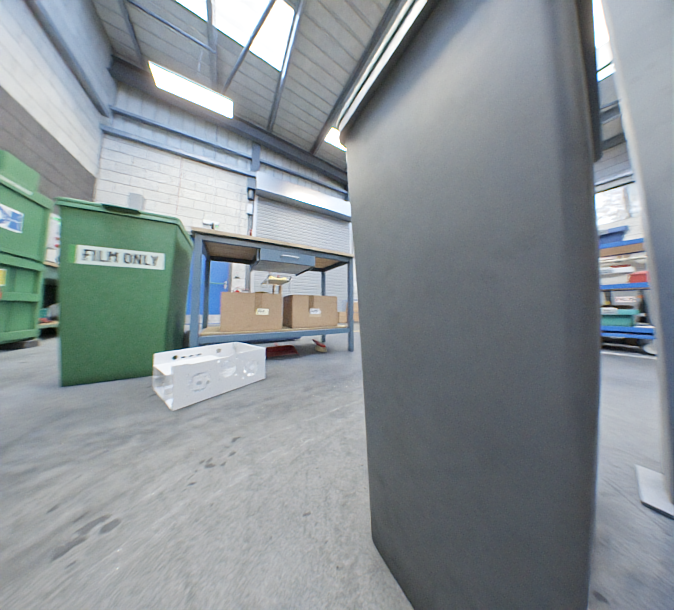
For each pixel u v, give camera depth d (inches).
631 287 49.02
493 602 5.03
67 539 9.65
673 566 8.19
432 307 6.99
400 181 8.14
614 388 28.17
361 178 10.57
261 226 183.82
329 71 139.40
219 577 8.53
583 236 3.82
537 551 4.29
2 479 12.93
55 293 96.45
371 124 9.67
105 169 126.56
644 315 142.13
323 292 79.37
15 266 54.19
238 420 22.22
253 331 46.83
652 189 11.73
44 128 85.71
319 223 219.38
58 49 87.96
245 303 46.83
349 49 125.61
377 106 9.22
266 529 10.72
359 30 115.67
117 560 8.93
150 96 147.14
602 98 137.65
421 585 7.19
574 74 3.81
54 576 8.17
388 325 9.00
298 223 205.21
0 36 65.30
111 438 18.05
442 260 6.61
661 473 13.18
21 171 56.68
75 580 8.10
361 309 10.83
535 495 4.37
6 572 8.17
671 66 10.93
